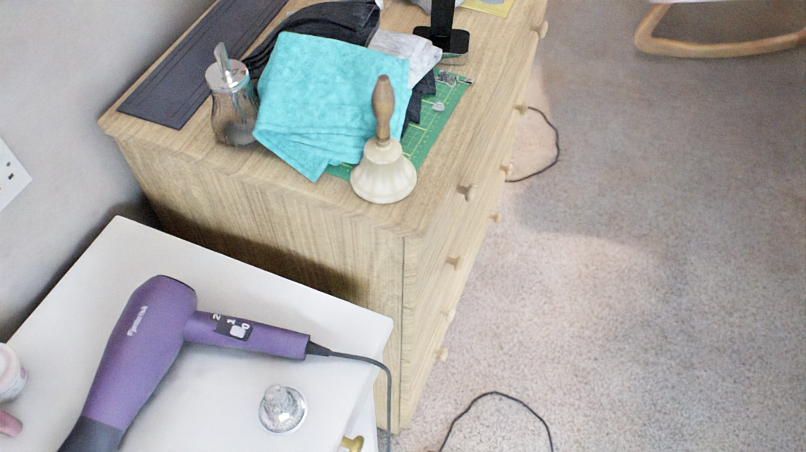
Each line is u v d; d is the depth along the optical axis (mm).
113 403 671
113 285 821
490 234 1790
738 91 2167
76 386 739
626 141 2017
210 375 749
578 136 2027
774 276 1718
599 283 1697
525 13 940
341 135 730
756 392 1519
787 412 1490
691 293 1682
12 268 775
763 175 1937
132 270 835
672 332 1612
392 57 749
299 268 930
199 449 697
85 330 782
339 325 791
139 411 722
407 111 789
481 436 1447
